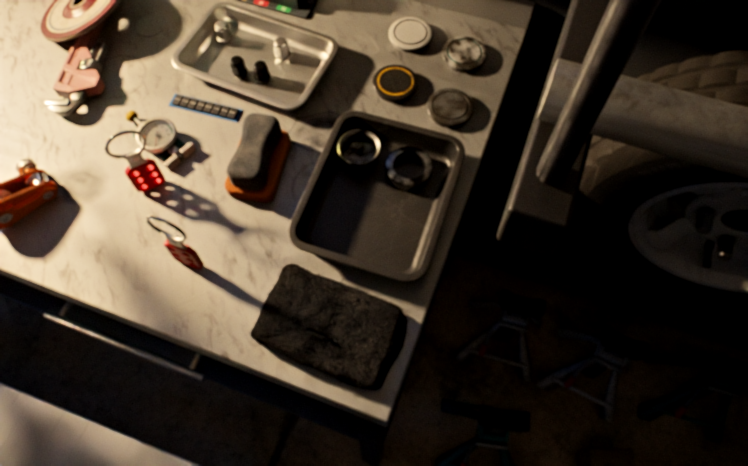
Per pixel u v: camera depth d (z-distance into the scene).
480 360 1.561
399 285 0.731
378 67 0.892
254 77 0.885
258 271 0.744
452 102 0.840
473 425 1.487
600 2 0.385
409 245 0.752
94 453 0.634
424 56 0.899
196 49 0.905
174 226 0.647
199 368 1.369
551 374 1.493
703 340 1.572
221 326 0.712
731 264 0.936
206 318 0.717
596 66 0.244
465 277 1.669
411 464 1.449
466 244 1.627
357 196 0.787
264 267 0.746
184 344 0.716
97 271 0.749
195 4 0.962
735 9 0.786
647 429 1.473
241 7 0.917
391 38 0.902
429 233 0.746
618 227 0.902
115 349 1.598
